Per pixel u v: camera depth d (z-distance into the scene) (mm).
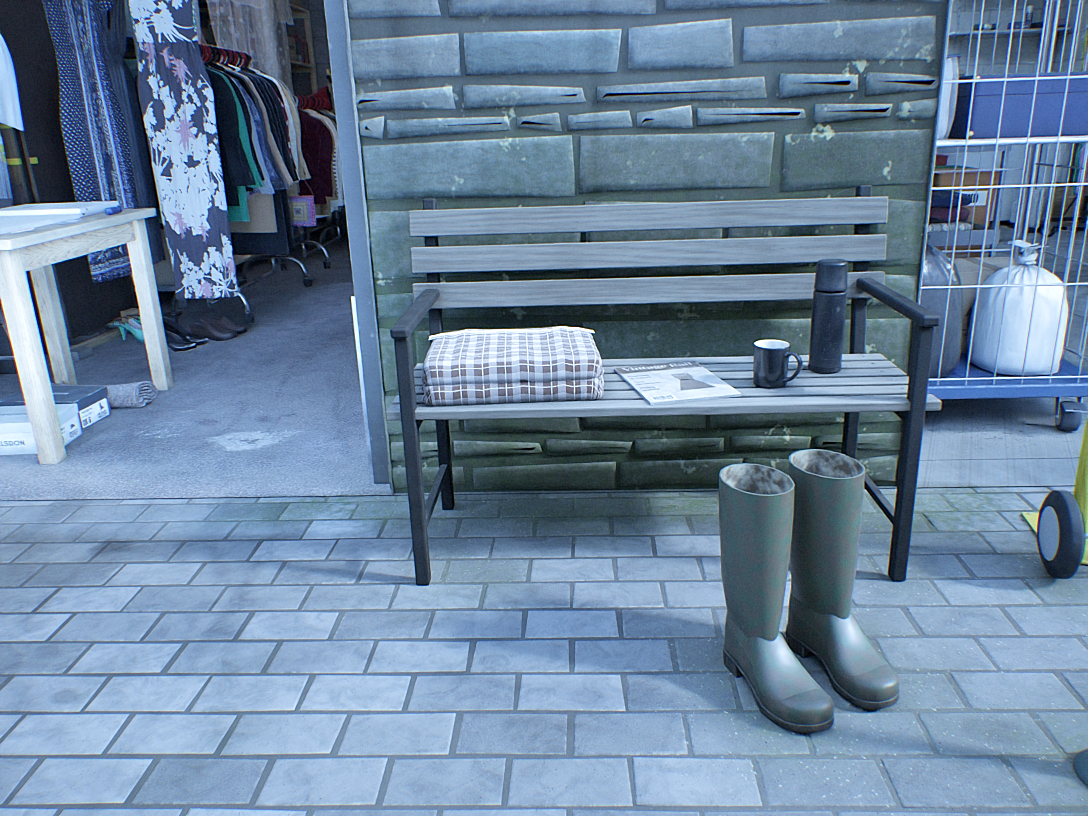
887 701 1535
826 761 1437
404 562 2134
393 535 2272
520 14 2099
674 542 2186
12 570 2161
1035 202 6991
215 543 2265
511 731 1532
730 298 2186
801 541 1622
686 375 2051
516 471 2481
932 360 2797
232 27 5561
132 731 1565
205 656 1781
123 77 4262
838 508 1556
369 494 2526
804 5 2070
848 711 1555
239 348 4248
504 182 2223
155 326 3517
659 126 2168
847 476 1643
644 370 2102
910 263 2255
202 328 4488
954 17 7641
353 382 3625
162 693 1667
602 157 2195
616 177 2208
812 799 1358
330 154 6246
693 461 2456
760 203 2140
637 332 2336
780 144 2174
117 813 1377
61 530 2369
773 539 1507
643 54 2112
